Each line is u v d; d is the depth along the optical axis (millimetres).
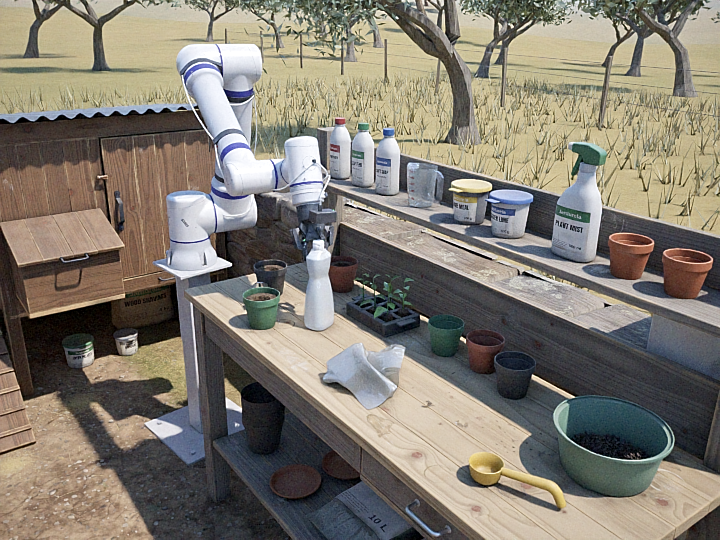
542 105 13164
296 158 1946
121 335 3614
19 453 2828
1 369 3020
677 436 1522
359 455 1599
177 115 3266
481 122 11604
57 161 3009
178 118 3273
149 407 3168
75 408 3152
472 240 1692
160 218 3348
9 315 3084
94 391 3295
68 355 3475
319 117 11067
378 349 1893
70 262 2804
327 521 1983
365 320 2027
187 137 3307
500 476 1343
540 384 1723
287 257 3178
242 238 3537
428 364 1815
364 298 2131
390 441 1486
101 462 2777
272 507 2119
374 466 1552
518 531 1232
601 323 1852
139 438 2936
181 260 2638
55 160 3003
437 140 9656
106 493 2599
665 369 1513
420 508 1430
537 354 1819
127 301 3835
